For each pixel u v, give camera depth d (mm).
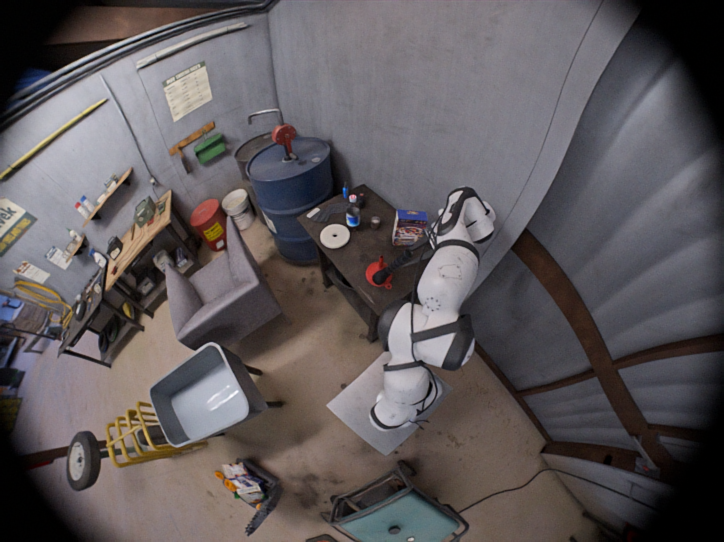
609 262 395
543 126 350
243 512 733
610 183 275
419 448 1246
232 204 2146
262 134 1832
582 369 630
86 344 1233
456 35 311
